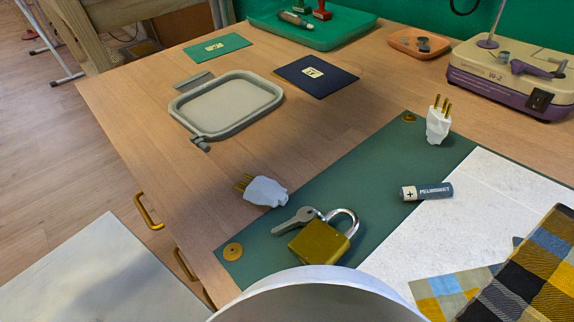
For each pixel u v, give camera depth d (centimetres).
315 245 25.2
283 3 72.7
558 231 26.2
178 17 165.6
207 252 28.1
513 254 24.9
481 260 25.0
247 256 27.3
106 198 134.6
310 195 31.8
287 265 26.4
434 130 34.0
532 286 22.8
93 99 50.1
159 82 52.5
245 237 28.7
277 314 5.6
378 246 26.7
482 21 53.4
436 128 33.6
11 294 43.8
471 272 24.2
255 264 26.7
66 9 80.7
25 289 44.2
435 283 23.8
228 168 35.9
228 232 29.5
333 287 6.6
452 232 27.1
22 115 190.9
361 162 34.6
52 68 238.7
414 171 33.0
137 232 120.3
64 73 230.5
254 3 104.1
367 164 34.3
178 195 33.5
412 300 23.2
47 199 137.0
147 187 34.7
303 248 25.3
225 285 25.7
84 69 182.6
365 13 63.0
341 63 52.5
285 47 58.8
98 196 135.9
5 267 113.6
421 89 44.9
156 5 95.4
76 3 81.5
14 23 329.8
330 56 54.7
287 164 35.7
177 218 31.2
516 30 50.2
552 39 47.2
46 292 43.6
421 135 37.2
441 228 27.4
